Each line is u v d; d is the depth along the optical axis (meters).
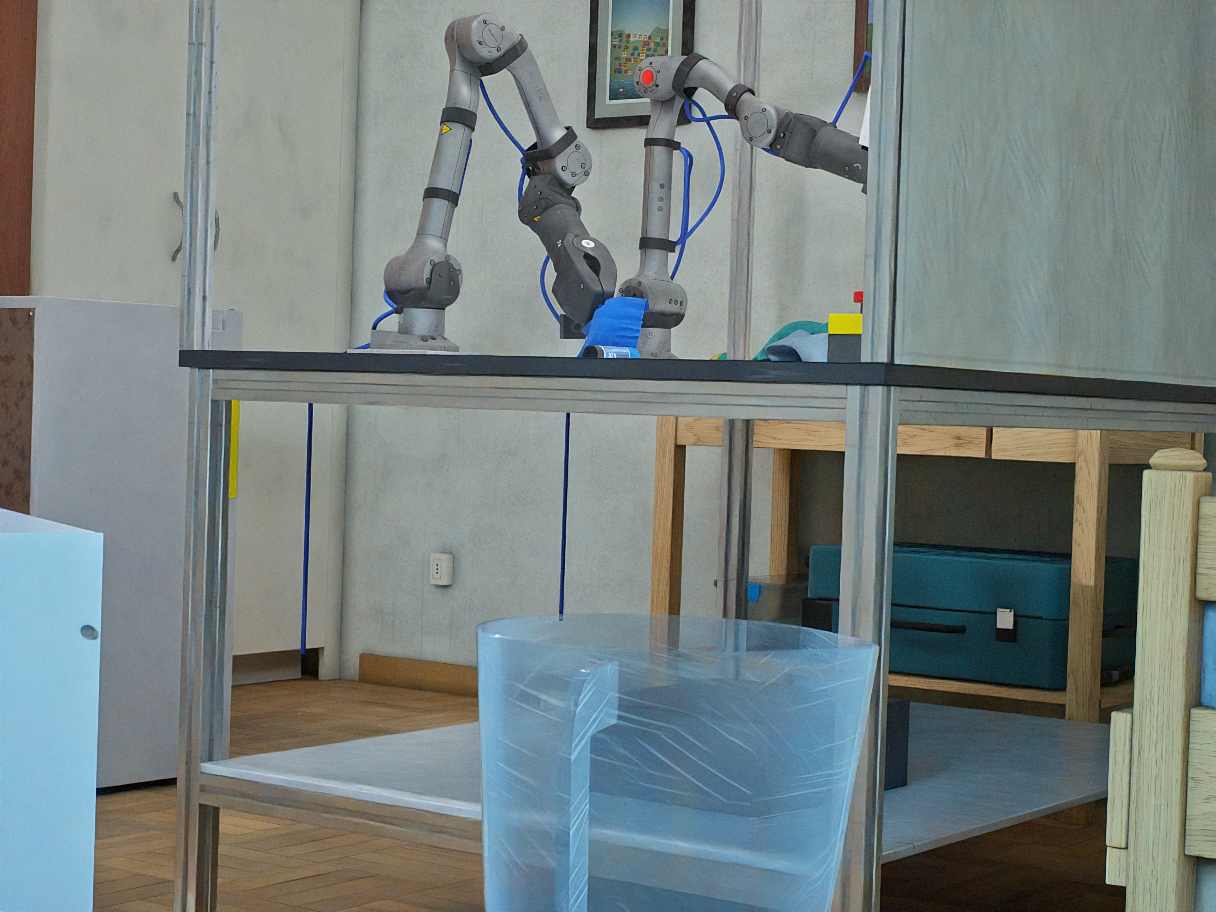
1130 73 2.766
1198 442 4.342
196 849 2.912
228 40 5.302
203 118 2.896
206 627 2.909
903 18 2.330
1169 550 2.307
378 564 5.635
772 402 2.421
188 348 2.917
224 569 2.931
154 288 5.148
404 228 5.587
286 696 5.334
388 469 5.616
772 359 4.355
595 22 5.223
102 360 3.895
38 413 3.797
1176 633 2.303
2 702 1.376
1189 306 2.965
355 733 4.784
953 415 2.469
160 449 4.005
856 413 2.351
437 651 5.524
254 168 5.388
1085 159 2.679
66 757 1.395
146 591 3.993
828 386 2.371
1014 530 4.631
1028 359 2.556
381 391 2.742
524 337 5.369
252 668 5.551
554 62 5.318
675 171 5.118
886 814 2.705
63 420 3.835
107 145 5.018
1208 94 2.979
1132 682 4.299
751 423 3.955
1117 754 2.340
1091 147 2.691
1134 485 4.480
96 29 4.979
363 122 5.666
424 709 5.191
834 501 4.877
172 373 4.020
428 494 5.541
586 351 2.998
